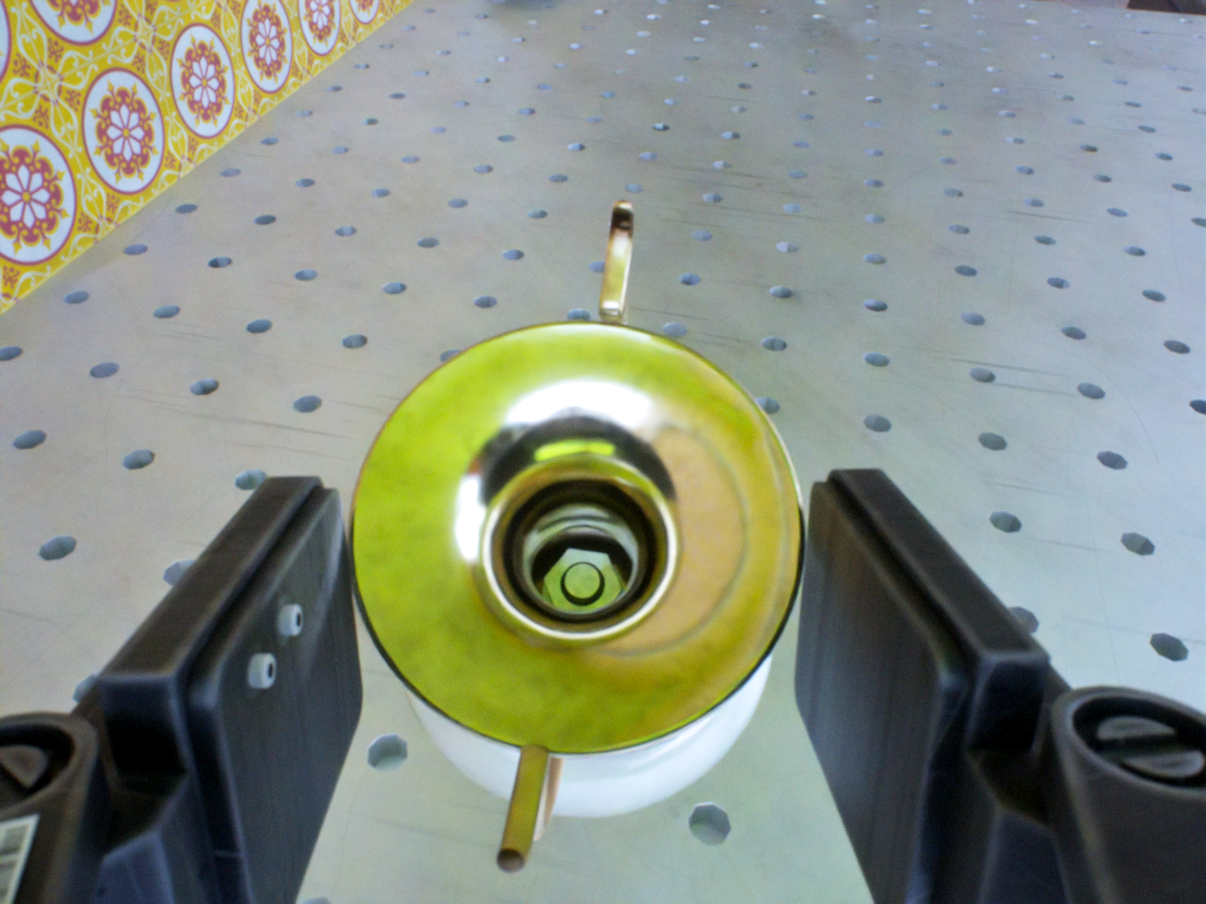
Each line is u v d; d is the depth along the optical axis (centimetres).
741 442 10.6
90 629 30.4
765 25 81.9
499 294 46.8
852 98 69.2
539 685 9.6
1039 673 6.4
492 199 54.8
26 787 5.5
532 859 25.2
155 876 5.9
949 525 35.4
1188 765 5.7
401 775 26.9
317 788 8.8
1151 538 35.3
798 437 39.1
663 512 11.0
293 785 8.0
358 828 25.7
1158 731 6.0
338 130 61.5
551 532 12.5
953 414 40.7
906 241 52.5
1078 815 5.2
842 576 8.9
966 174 59.6
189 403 39.4
